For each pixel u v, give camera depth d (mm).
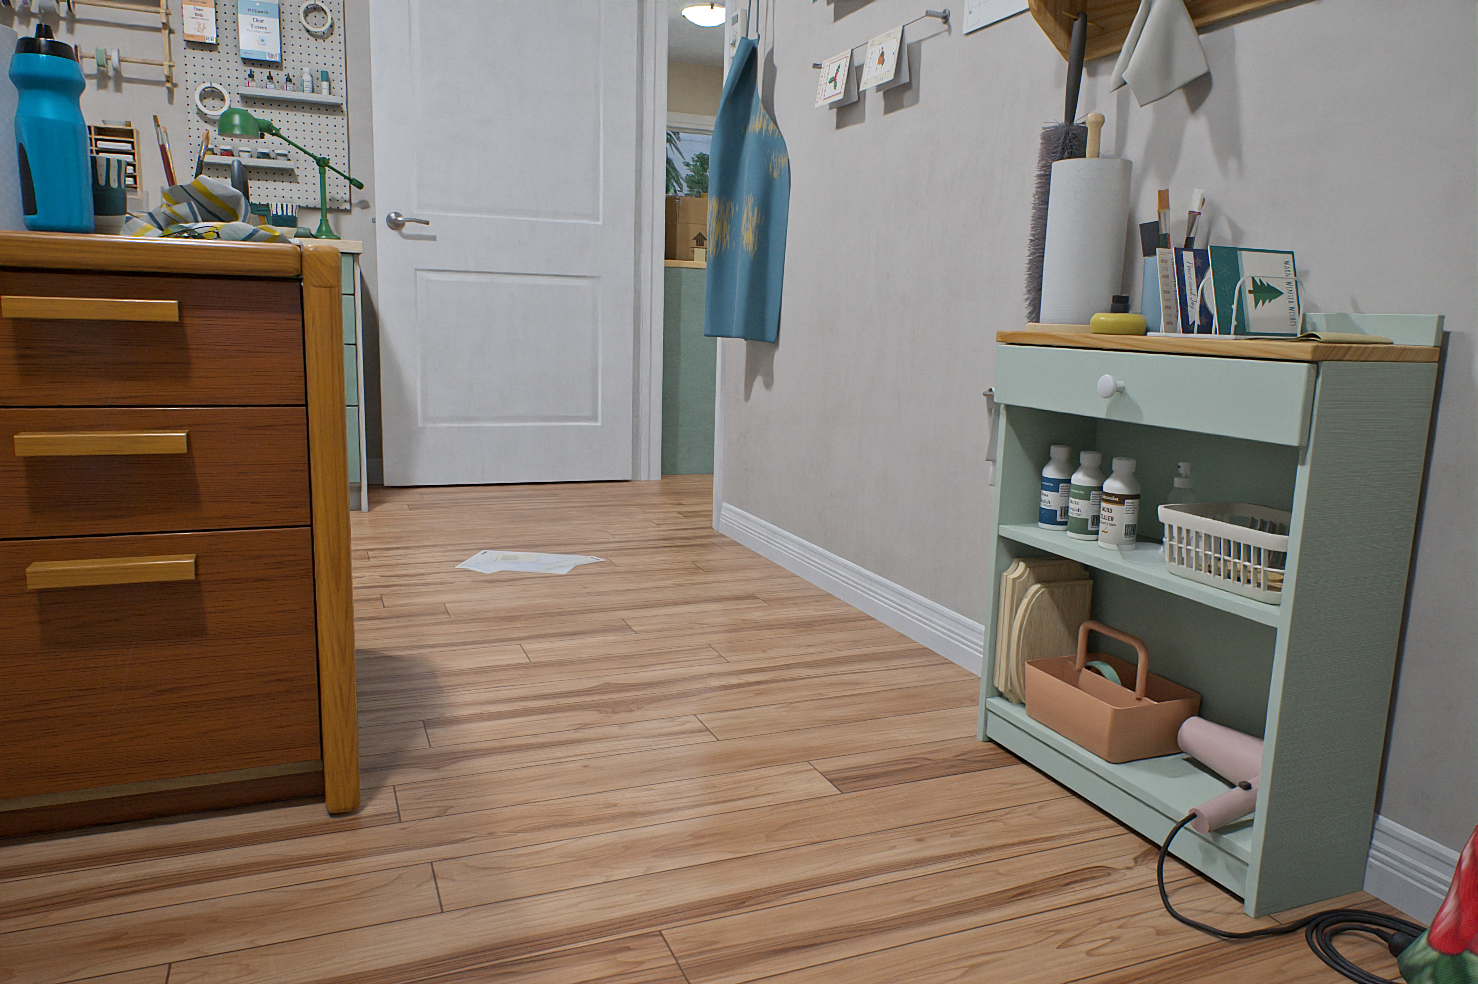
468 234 3777
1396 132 1217
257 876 1234
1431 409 1176
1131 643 1485
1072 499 1537
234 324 1256
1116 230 1476
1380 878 1257
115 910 1157
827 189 2534
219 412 1266
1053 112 1767
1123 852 1352
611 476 4121
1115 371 1356
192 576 1254
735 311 2819
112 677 1270
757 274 2807
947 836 1380
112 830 1330
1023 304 1861
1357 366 1118
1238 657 1431
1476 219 1138
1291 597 1144
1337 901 1251
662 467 4355
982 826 1410
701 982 1063
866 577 2415
